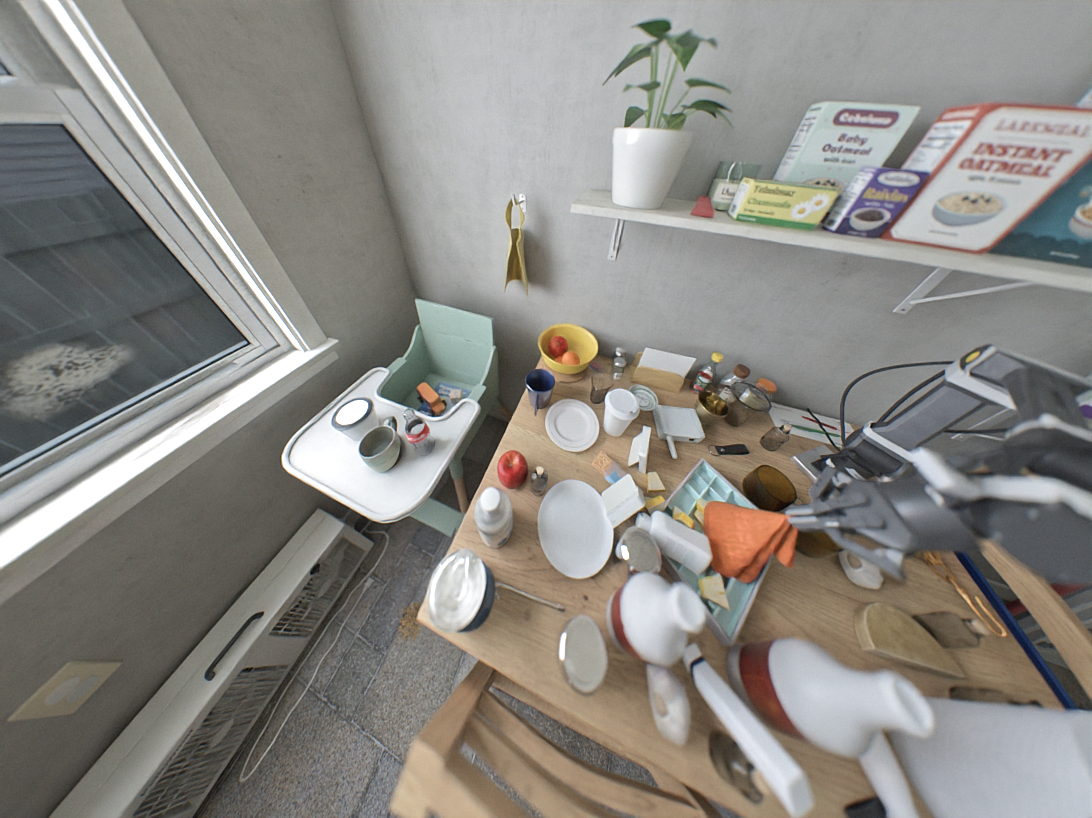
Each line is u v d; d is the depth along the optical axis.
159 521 0.538
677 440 0.693
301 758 0.657
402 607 0.890
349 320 0.865
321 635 0.825
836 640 0.417
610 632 0.406
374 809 0.610
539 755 0.348
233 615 0.675
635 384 0.852
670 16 0.455
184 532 0.580
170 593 0.577
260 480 0.711
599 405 0.777
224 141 0.511
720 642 0.408
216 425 0.566
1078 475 0.227
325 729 0.694
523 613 0.428
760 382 0.744
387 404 0.768
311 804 0.609
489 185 0.750
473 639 0.403
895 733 0.341
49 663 0.436
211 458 0.601
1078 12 0.323
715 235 0.628
